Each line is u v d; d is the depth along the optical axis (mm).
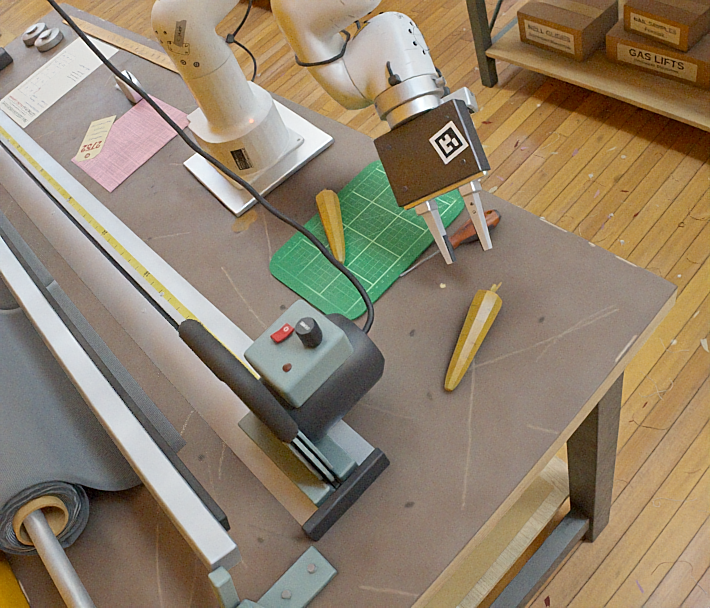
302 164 975
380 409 705
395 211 863
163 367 834
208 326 841
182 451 753
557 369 667
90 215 1069
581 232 1831
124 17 3713
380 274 809
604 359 657
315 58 693
